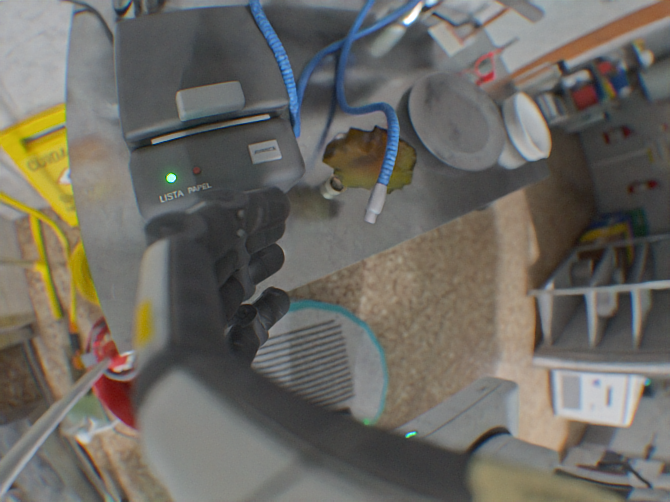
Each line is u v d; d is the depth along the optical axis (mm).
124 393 811
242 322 168
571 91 2104
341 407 993
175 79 196
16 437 456
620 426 2357
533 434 1996
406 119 464
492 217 1920
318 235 369
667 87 1679
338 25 433
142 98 184
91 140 258
